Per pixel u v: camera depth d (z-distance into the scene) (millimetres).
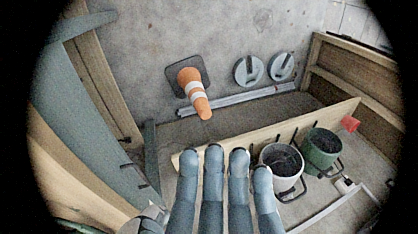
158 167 904
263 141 728
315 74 1333
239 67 1086
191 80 899
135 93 1005
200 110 733
